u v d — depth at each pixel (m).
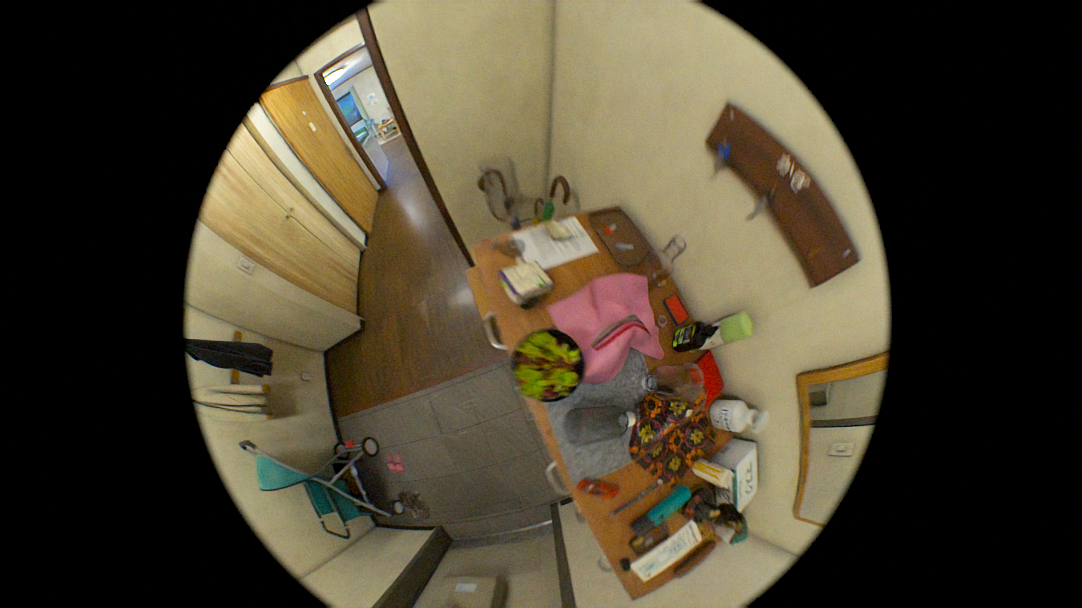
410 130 0.397
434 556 0.549
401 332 1.296
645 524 0.223
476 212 0.892
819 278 0.075
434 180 0.621
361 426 1.051
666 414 0.294
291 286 0.578
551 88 0.403
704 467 0.247
